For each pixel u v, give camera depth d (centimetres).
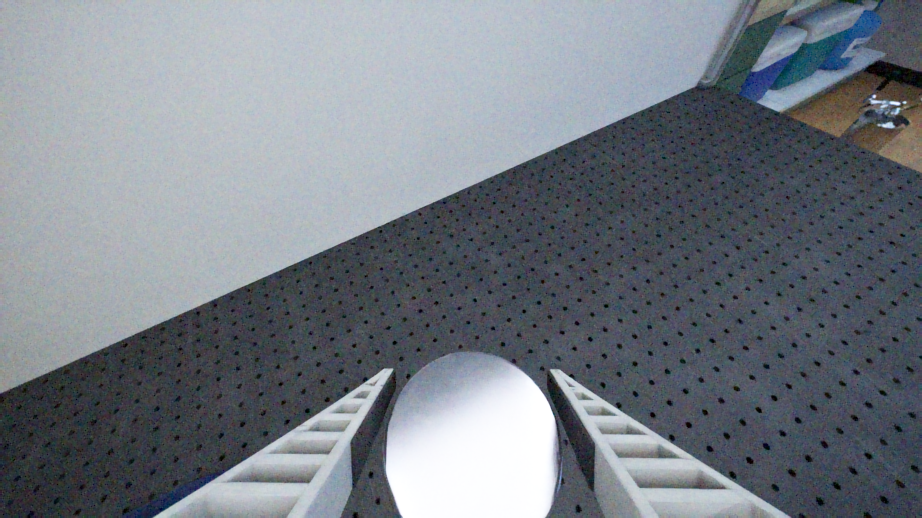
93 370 44.7
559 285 45.8
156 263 41.6
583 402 10.7
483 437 10.9
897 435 32.3
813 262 44.3
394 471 10.3
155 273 42.5
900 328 38.3
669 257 46.9
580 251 49.0
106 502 35.2
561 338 41.3
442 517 9.6
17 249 33.6
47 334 41.3
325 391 40.1
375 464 34.9
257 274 50.6
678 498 6.7
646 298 43.5
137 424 39.8
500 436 11.0
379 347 42.8
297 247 50.6
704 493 6.8
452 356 12.7
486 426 11.1
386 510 32.5
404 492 10.0
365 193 49.7
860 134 140.9
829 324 39.3
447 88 44.0
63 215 33.4
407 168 50.2
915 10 189.0
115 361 45.2
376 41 36.0
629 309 42.7
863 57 199.3
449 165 53.9
